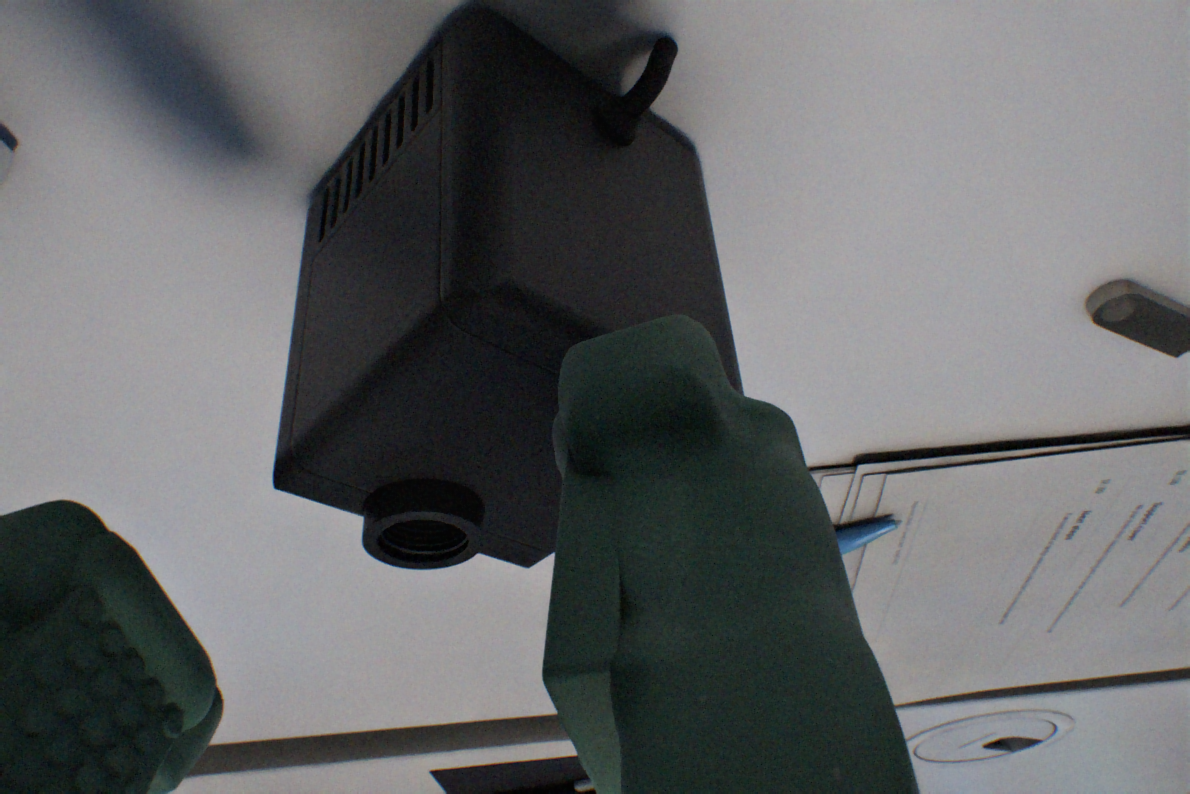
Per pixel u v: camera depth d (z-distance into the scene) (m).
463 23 0.155
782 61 0.173
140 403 0.238
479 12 0.156
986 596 0.360
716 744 0.054
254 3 0.156
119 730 0.097
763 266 0.215
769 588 0.065
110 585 0.100
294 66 0.166
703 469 0.079
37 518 0.098
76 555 0.099
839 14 0.166
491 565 0.323
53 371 0.226
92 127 0.173
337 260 0.160
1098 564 0.345
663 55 0.161
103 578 0.099
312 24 0.160
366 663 0.384
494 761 0.477
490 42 0.151
